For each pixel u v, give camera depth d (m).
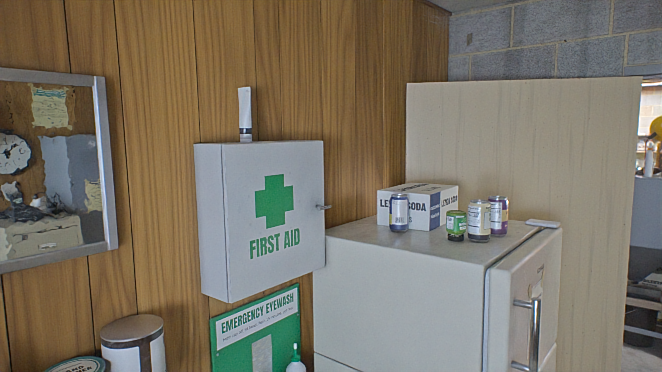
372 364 1.321
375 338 1.303
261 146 1.138
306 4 1.420
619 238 1.837
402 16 1.899
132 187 1.007
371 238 1.345
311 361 1.569
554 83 1.785
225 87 1.192
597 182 1.817
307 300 1.528
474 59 2.213
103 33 0.935
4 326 0.834
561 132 1.806
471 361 1.114
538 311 1.032
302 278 1.499
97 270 0.959
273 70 1.326
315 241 1.339
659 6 1.733
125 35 0.972
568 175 1.825
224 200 1.067
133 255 1.024
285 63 1.364
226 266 1.093
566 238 1.859
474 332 1.100
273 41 1.318
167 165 1.072
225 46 1.183
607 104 1.774
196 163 1.124
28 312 0.863
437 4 2.113
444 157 1.869
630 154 1.790
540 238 1.335
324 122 1.533
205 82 1.141
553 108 1.797
